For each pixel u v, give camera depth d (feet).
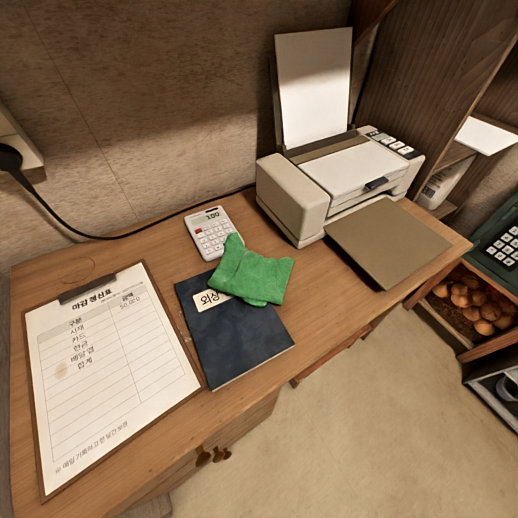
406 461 3.025
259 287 1.607
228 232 1.928
